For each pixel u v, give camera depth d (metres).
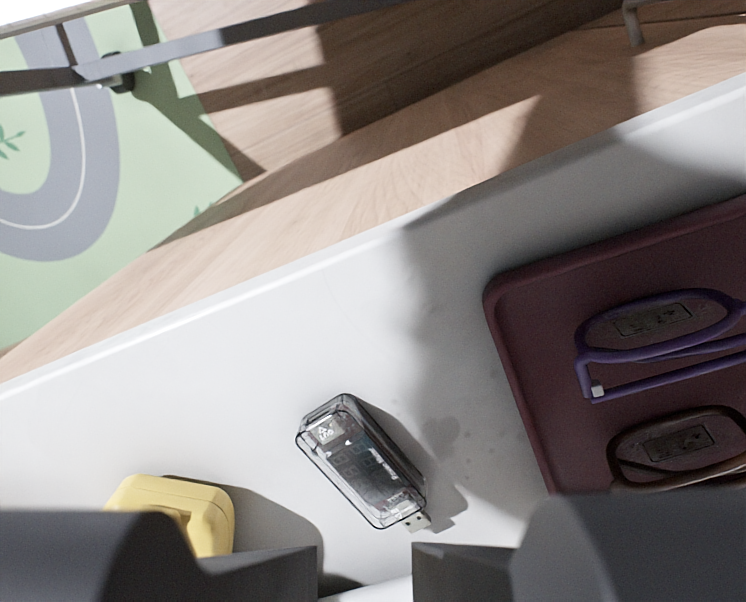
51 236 1.228
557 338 0.244
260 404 0.275
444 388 0.263
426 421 0.271
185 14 1.034
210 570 0.063
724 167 0.215
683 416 0.250
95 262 1.244
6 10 0.324
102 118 1.119
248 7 1.021
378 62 1.041
